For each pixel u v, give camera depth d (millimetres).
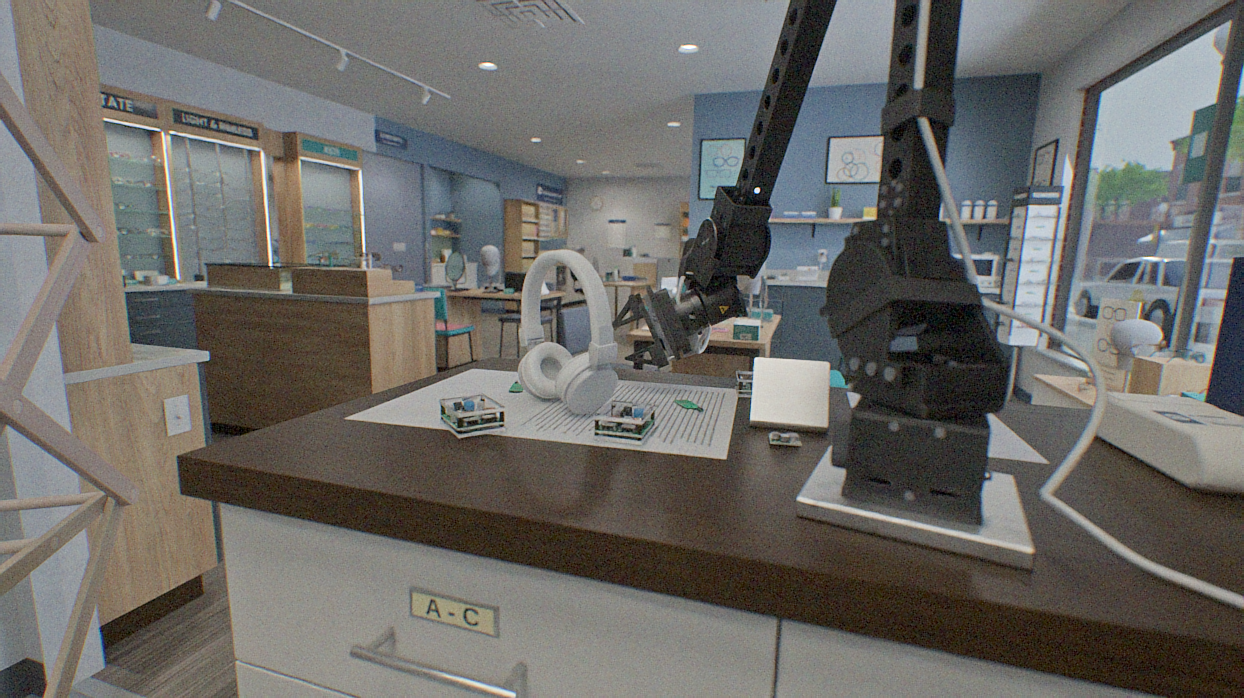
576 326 3307
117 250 1578
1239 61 2772
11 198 1309
